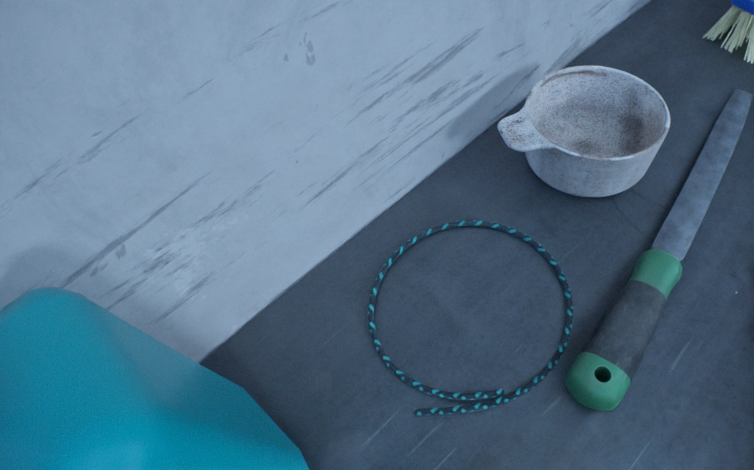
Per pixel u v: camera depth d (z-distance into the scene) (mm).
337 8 190
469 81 295
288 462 176
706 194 278
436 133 303
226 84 174
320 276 286
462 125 321
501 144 333
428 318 262
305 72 199
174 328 233
